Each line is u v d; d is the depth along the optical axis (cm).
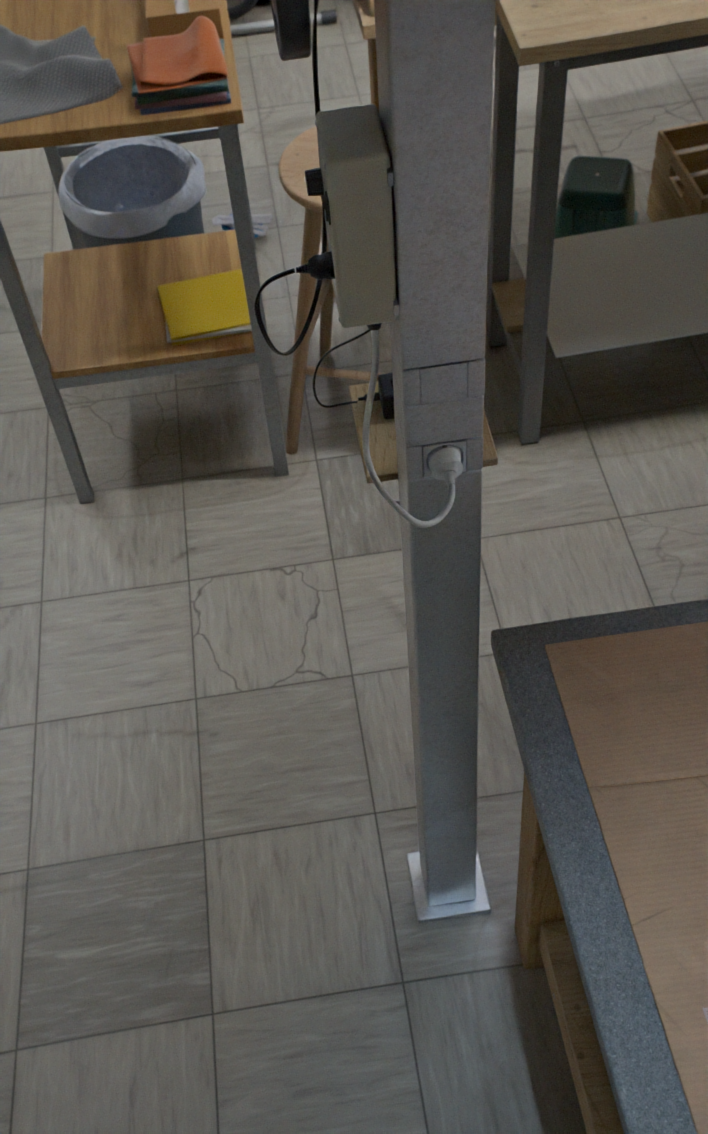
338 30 397.5
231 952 201.5
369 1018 193.2
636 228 287.7
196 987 198.3
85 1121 187.0
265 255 324.9
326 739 226.3
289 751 225.2
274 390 253.0
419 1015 193.0
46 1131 186.7
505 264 276.9
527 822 168.2
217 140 361.9
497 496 263.0
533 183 226.3
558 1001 178.6
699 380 281.7
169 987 198.7
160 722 231.4
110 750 228.2
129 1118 186.8
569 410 278.6
